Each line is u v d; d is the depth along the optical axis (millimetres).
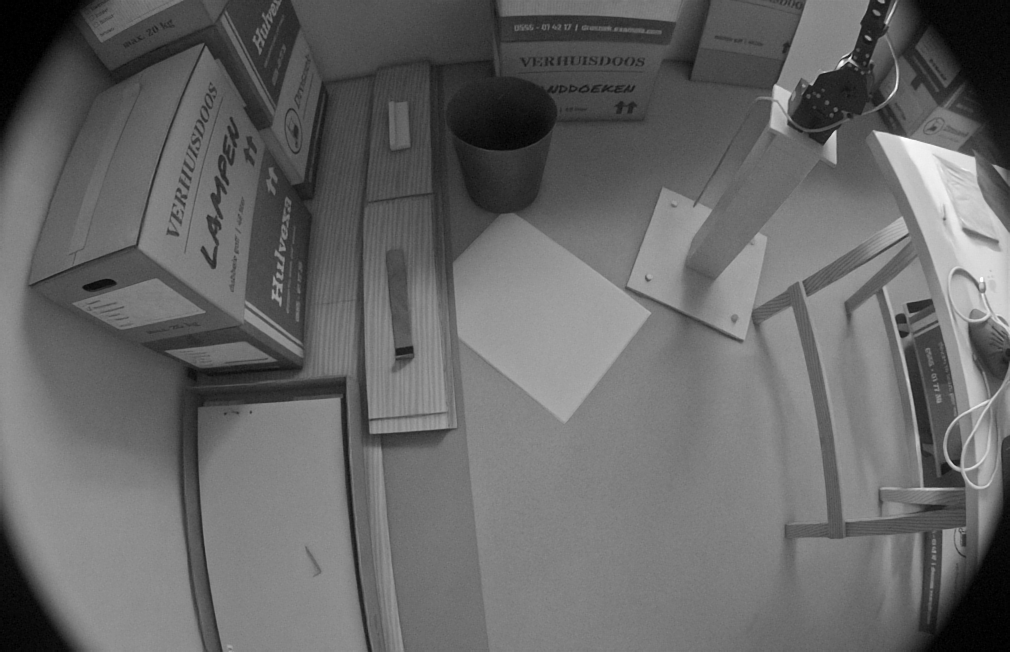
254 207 941
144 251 542
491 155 1049
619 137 1426
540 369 1201
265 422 1095
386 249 1258
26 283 557
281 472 1056
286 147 1138
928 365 993
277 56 1017
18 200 513
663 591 1017
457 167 1395
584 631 994
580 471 1121
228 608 939
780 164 768
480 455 1139
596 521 1082
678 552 1048
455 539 1074
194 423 1105
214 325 833
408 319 1190
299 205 1241
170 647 764
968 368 426
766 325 1224
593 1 967
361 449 1119
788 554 1022
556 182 1371
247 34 824
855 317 1225
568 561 1053
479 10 1321
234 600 947
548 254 1297
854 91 524
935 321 950
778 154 749
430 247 1256
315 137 1375
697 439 1135
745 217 962
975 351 433
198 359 1034
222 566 975
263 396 1174
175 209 625
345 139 1436
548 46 1126
